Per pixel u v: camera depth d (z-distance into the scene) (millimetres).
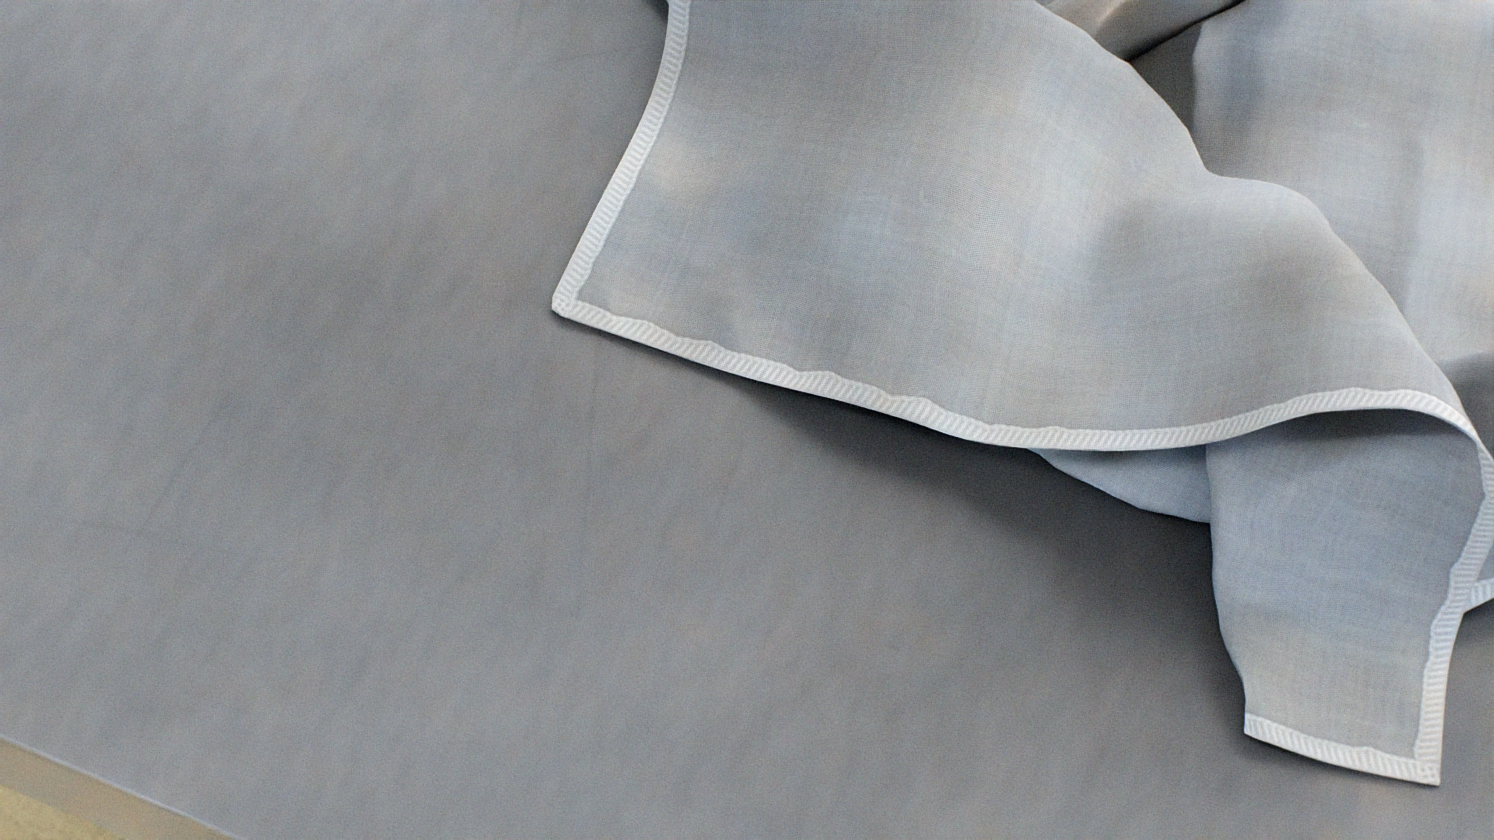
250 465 667
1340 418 655
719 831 632
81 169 702
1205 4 720
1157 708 651
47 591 649
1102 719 649
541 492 668
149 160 704
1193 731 649
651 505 668
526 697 644
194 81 716
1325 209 714
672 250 697
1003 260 678
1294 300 657
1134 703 652
